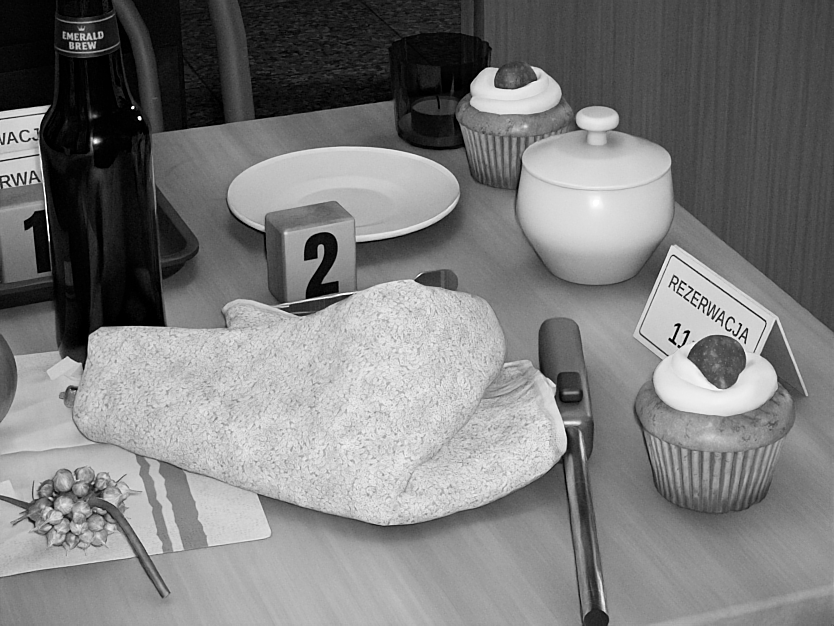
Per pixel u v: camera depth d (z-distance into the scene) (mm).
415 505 997
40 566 980
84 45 1076
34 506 980
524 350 1171
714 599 952
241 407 1033
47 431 1094
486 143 1359
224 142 1453
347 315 1030
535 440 1021
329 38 3950
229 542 997
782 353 1113
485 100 1353
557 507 1023
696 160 2802
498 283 1248
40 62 3232
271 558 986
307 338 1043
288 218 1211
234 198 1319
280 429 1015
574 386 1052
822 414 1102
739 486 1009
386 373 1009
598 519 1013
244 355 1058
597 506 1024
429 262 1275
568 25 2840
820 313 2779
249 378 1046
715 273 1137
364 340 1016
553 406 1034
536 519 1014
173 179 1395
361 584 966
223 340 1069
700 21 2721
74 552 991
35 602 956
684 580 966
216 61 3844
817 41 2636
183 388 1054
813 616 962
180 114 3363
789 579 965
